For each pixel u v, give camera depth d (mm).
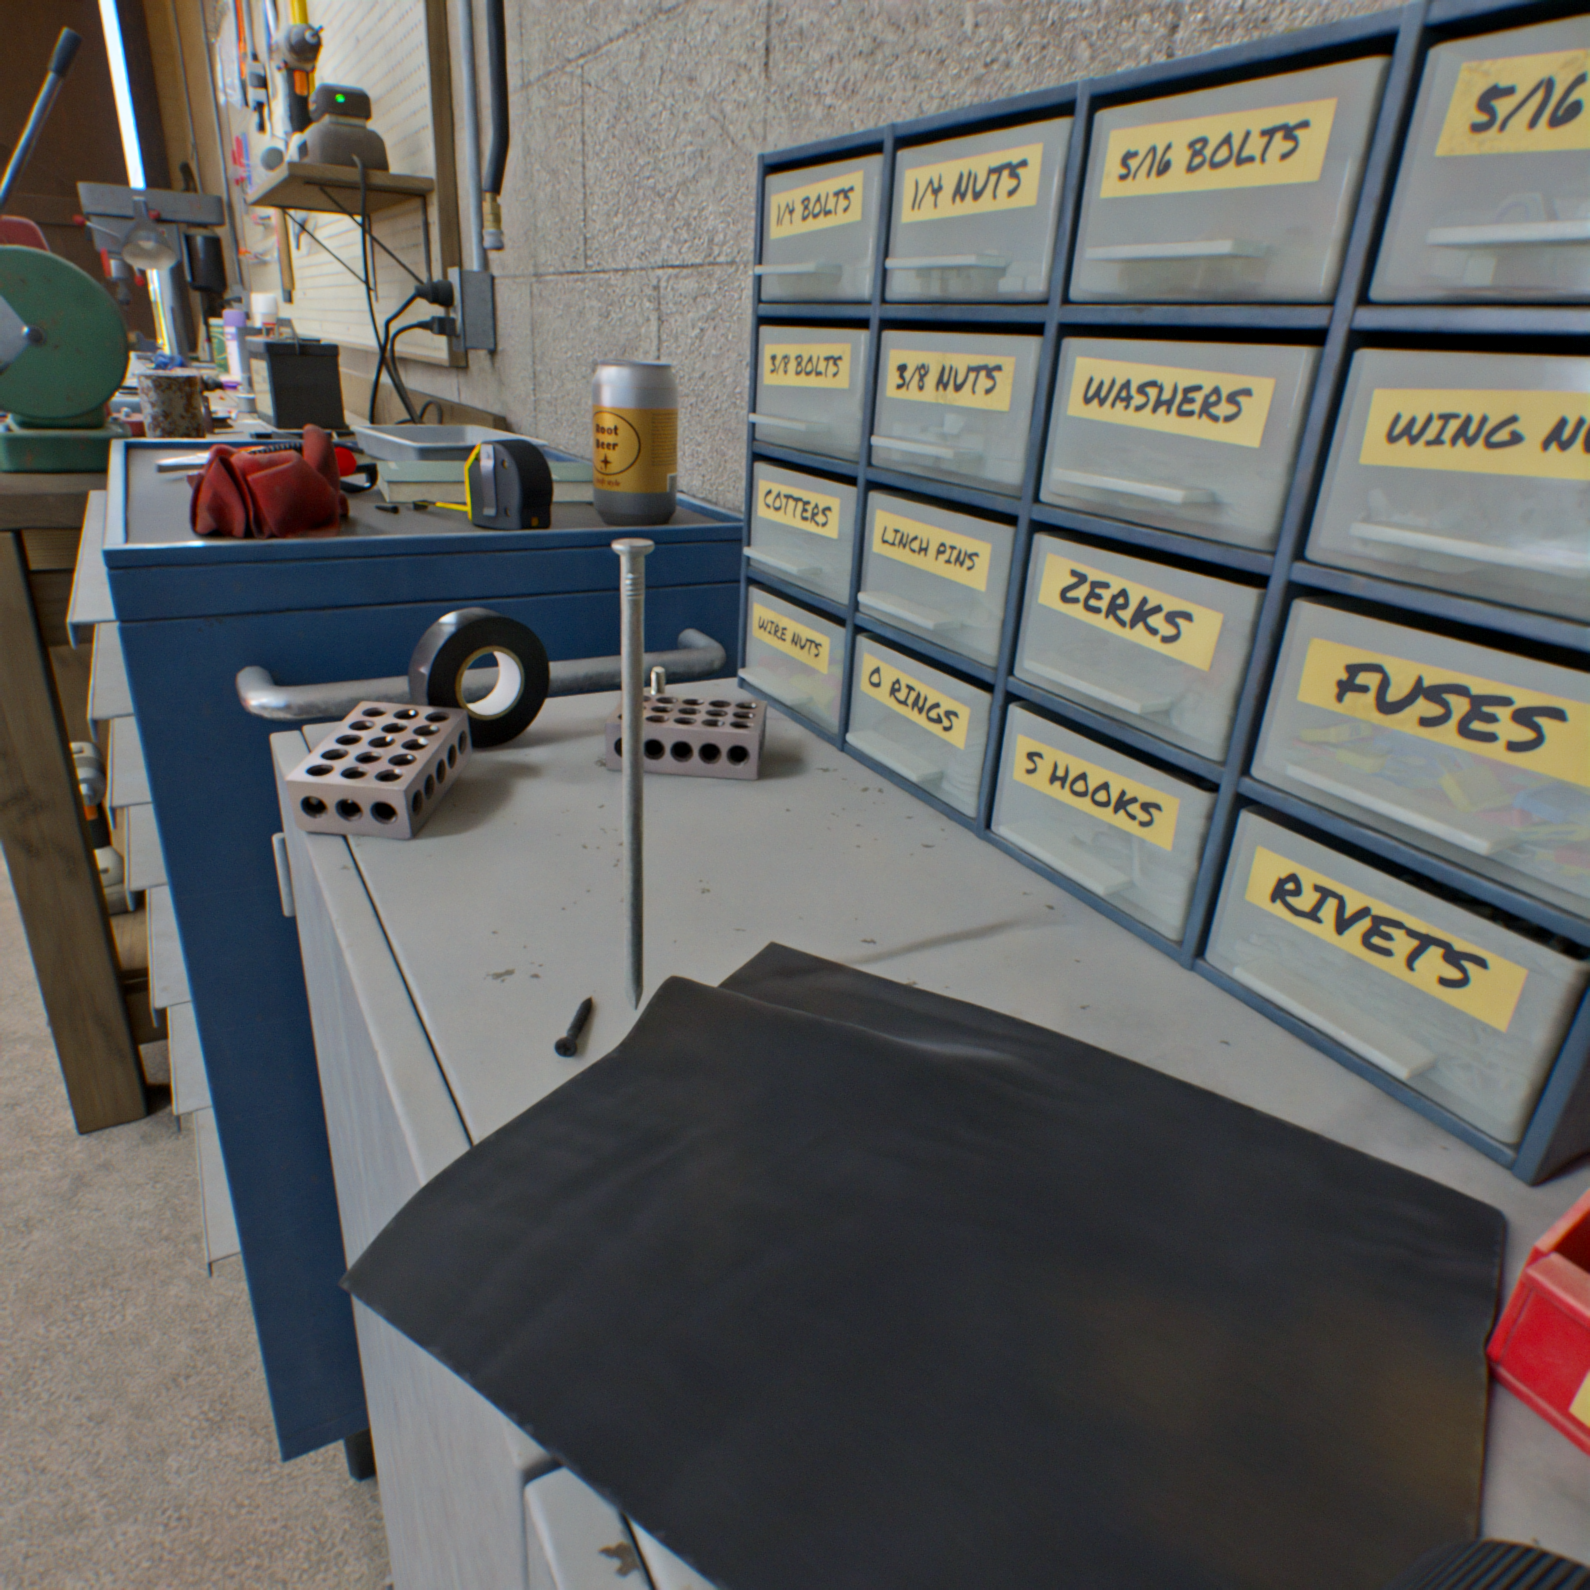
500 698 560
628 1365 225
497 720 551
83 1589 986
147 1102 1579
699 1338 232
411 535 710
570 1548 195
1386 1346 239
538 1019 340
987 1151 291
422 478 899
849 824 488
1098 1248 261
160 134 5944
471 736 544
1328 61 307
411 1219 266
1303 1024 347
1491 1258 264
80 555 824
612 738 526
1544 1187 292
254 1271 858
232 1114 797
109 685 737
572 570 766
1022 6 578
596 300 1165
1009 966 383
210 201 4288
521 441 778
